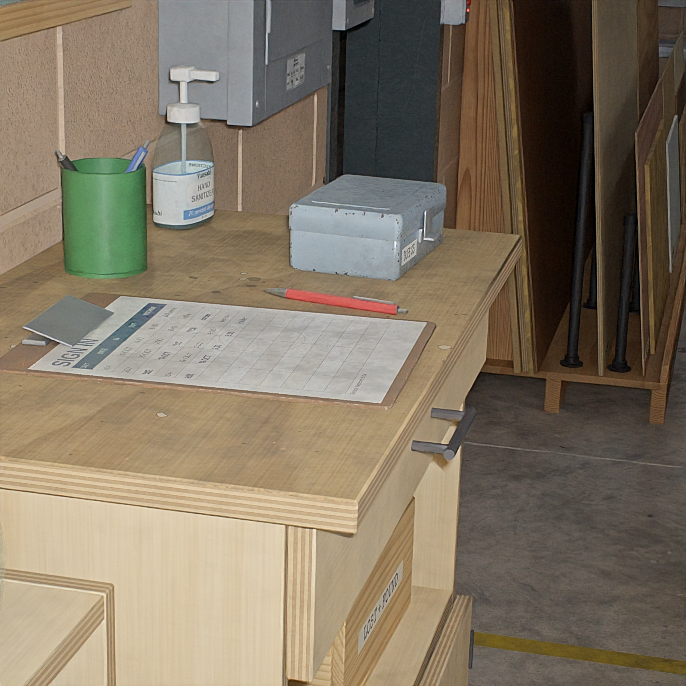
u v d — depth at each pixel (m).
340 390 1.235
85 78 1.702
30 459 1.094
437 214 1.654
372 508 1.245
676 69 5.553
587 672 2.834
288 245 1.672
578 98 5.034
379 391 1.235
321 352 1.323
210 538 1.086
